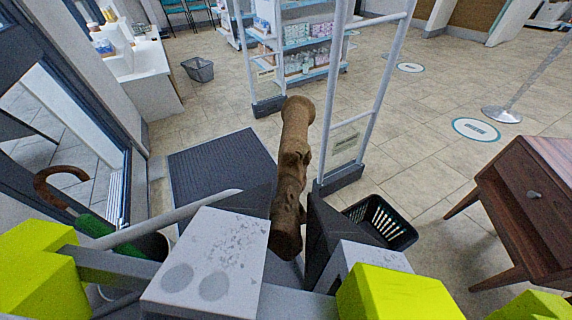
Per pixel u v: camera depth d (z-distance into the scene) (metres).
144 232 0.314
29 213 0.594
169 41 4.341
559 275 0.628
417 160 1.604
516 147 0.820
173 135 1.997
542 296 0.058
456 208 1.147
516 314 0.060
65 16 1.344
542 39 3.304
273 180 1.532
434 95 2.270
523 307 0.059
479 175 0.992
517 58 2.841
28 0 1.020
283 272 0.313
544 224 0.686
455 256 1.103
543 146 0.754
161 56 2.278
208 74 2.764
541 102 2.070
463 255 1.105
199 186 1.528
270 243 0.113
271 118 2.118
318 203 0.112
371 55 3.197
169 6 4.552
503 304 0.949
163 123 2.154
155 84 1.985
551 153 0.728
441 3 3.232
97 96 1.345
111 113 1.445
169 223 0.325
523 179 0.776
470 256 1.099
